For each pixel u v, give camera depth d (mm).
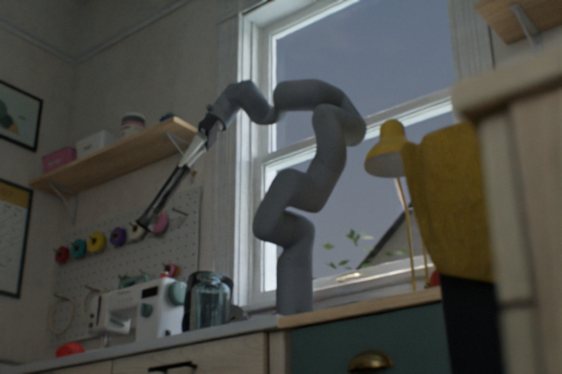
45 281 3298
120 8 3608
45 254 3331
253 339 1664
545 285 391
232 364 1682
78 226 3307
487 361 1061
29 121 3416
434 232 1112
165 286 2322
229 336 1712
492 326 1065
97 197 3278
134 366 1889
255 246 2672
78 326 3063
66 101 3630
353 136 1935
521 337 395
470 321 1090
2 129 3292
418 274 2093
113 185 3227
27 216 3286
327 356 1501
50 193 3429
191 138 2887
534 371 386
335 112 1868
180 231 2829
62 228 3383
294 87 1992
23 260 3218
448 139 1128
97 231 3087
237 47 2925
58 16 3716
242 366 1662
